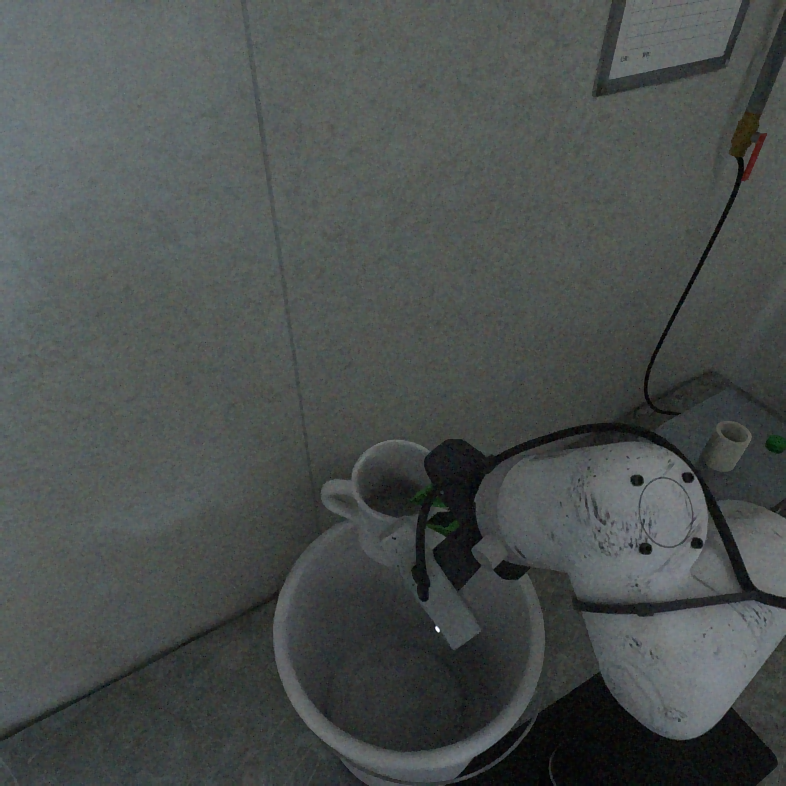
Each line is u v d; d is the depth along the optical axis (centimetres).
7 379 53.7
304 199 58.6
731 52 77.6
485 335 87.3
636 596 29.7
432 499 38.3
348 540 75.9
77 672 84.2
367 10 51.0
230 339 63.9
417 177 64.1
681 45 72.2
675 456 31.5
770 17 78.6
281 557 93.9
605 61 67.3
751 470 101.8
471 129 64.1
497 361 93.0
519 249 79.9
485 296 82.0
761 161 98.7
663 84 75.5
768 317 137.9
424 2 53.2
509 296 84.8
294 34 49.1
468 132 64.1
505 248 78.3
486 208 72.2
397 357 80.0
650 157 82.9
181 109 48.0
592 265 91.0
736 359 146.9
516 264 81.4
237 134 51.5
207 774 79.0
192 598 88.0
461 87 60.3
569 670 89.1
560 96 67.8
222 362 65.2
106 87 44.4
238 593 93.6
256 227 57.6
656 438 36.1
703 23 72.0
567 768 69.3
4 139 43.0
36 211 46.9
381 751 56.4
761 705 85.8
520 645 68.2
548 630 93.5
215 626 95.8
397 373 82.0
